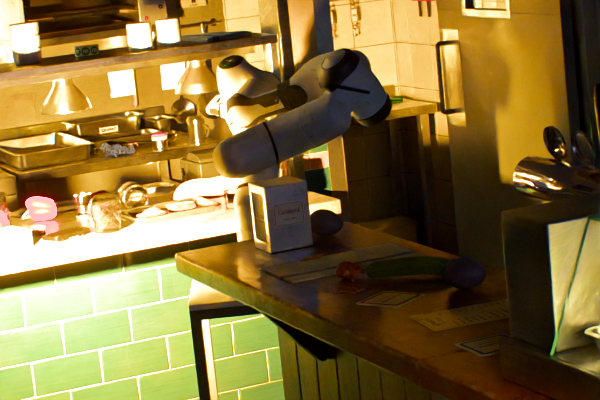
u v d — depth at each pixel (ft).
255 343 16.231
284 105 14.130
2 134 23.054
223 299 13.604
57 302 15.377
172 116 23.873
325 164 16.306
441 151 24.615
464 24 19.359
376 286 10.293
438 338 8.955
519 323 7.990
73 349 15.491
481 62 19.129
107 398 15.683
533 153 18.361
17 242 14.633
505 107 18.779
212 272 11.257
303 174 16.219
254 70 14.607
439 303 9.709
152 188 17.424
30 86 23.194
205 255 11.743
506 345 8.007
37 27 15.517
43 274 15.291
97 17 23.391
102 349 15.610
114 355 15.661
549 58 17.718
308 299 10.138
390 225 24.721
